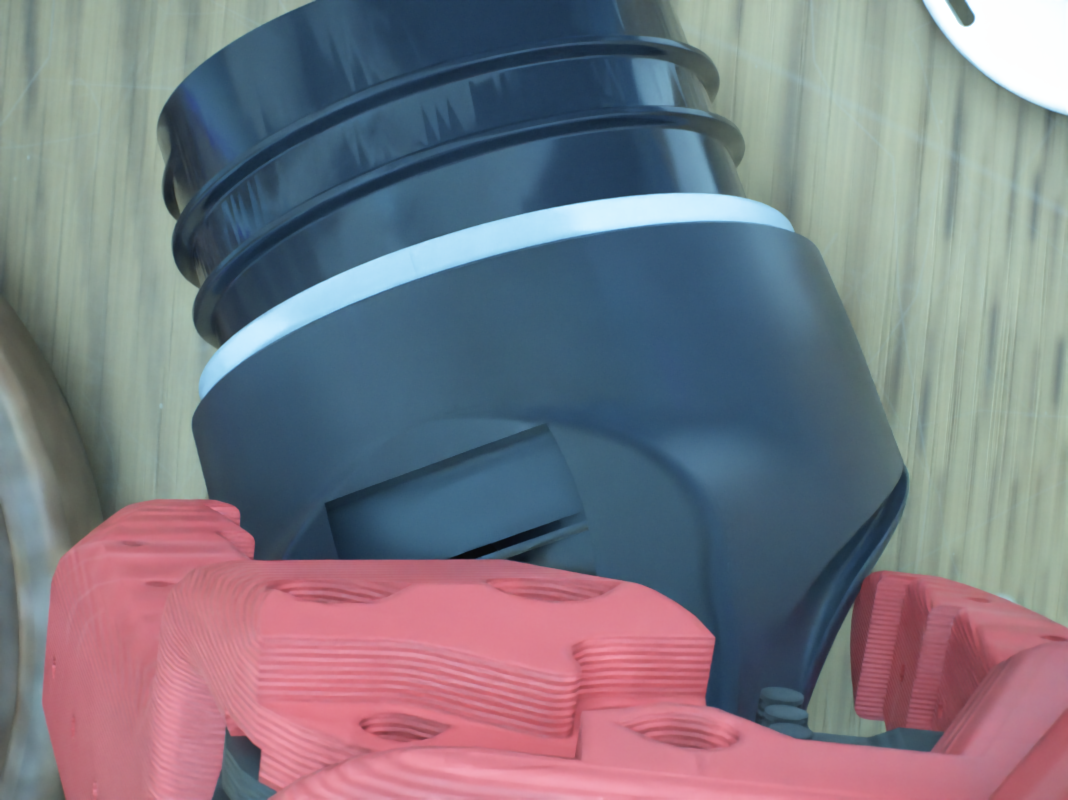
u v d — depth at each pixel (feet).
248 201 0.691
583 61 0.686
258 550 0.674
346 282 0.659
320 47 0.682
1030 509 0.788
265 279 0.687
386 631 0.362
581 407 0.635
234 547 0.563
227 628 0.375
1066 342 0.782
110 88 0.858
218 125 0.699
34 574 0.786
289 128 0.677
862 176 0.795
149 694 0.451
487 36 0.679
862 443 0.670
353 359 0.650
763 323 0.661
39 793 0.794
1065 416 0.784
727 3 0.802
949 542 0.796
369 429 0.645
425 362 0.643
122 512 0.592
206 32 0.848
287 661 0.356
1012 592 0.792
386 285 0.655
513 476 0.648
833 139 0.797
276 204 0.684
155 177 0.856
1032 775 0.291
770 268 0.674
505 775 0.320
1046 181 0.780
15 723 0.793
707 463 0.628
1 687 0.820
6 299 0.831
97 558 0.544
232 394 0.678
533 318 0.642
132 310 0.861
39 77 0.864
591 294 0.645
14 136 0.868
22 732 0.791
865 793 0.324
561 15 0.689
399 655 0.360
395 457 0.643
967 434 0.792
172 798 0.423
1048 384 0.785
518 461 0.646
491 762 0.321
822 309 0.685
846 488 0.655
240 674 0.363
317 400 0.654
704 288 0.656
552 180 0.669
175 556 0.550
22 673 0.791
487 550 0.766
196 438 0.709
